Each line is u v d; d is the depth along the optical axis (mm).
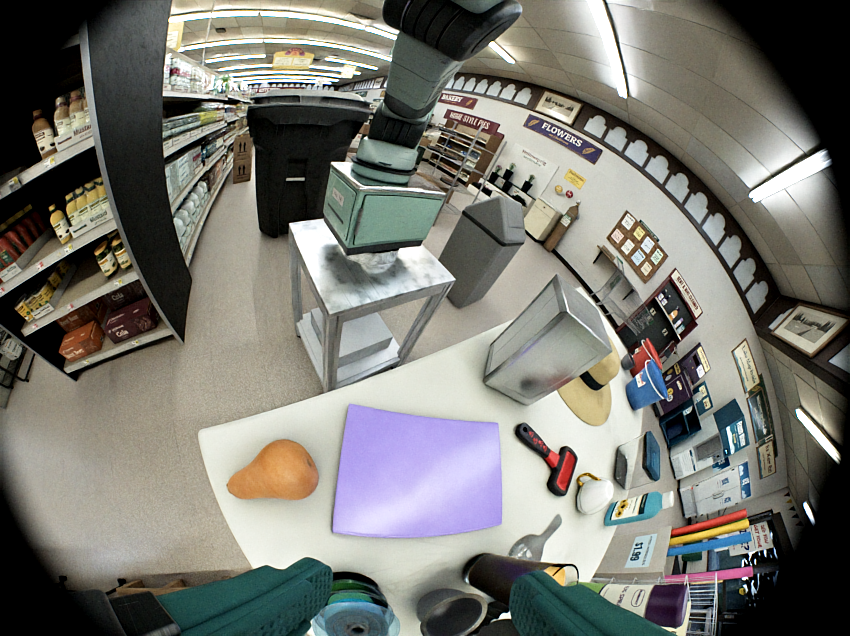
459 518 202
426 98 201
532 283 2482
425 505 206
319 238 608
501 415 335
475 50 81
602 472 305
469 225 1310
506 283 2193
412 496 210
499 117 3632
